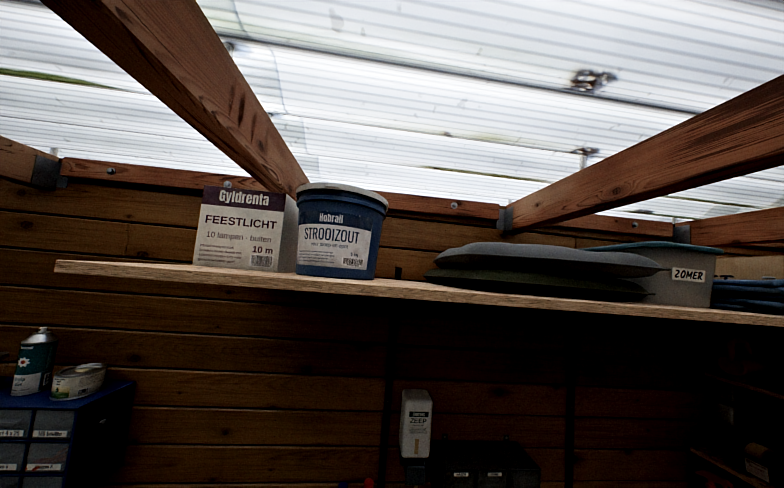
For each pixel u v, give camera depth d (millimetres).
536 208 826
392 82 466
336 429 885
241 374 863
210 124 369
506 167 715
